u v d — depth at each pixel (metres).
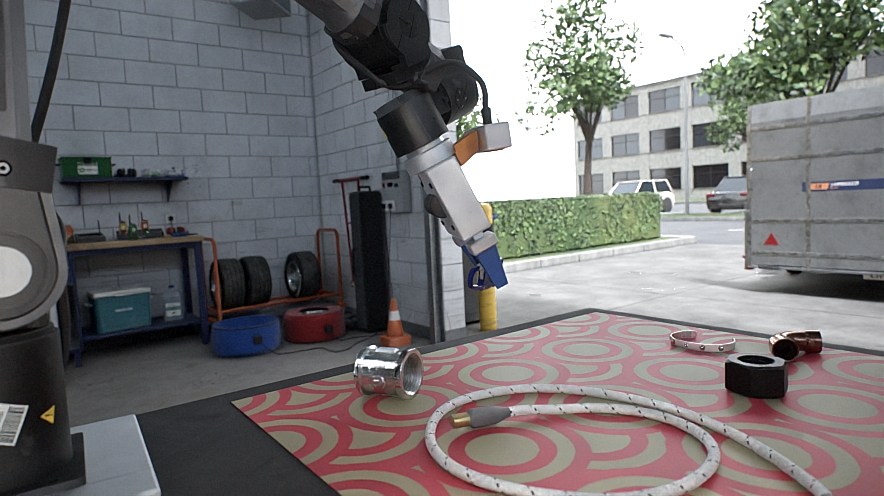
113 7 4.691
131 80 4.789
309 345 4.470
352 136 5.178
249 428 0.432
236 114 5.315
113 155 4.735
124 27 4.744
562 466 0.344
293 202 5.679
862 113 4.861
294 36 5.624
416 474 0.343
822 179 5.146
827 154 5.092
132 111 4.801
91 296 4.336
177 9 4.981
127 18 4.755
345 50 0.539
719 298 5.508
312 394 0.499
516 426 0.407
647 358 0.555
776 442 0.361
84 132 4.601
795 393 0.443
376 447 0.384
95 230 4.671
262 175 5.483
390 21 0.500
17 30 0.313
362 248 4.722
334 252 5.691
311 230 5.804
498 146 0.541
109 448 0.365
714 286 6.185
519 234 8.968
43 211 0.305
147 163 4.883
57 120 4.491
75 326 4.359
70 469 0.325
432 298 4.228
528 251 9.102
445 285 4.275
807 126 5.203
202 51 5.117
